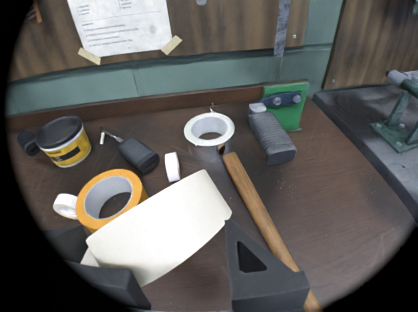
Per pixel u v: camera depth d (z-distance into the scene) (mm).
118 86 511
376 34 538
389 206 306
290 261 238
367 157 448
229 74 553
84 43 413
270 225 278
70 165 391
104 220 256
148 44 446
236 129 489
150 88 533
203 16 434
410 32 553
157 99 533
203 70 531
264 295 65
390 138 448
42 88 467
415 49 598
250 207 304
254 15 453
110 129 497
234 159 381
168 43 454
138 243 84
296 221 301
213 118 456
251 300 65
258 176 375
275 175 376
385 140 449
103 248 85
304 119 517
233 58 527
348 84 633
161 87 538
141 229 86
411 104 583
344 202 322
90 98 514
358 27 516
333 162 397
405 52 598
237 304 65
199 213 101
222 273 244
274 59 552
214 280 237
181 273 244
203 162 406
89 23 391
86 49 422
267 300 66
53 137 361
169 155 355
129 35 425
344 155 410
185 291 225
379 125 483
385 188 336
